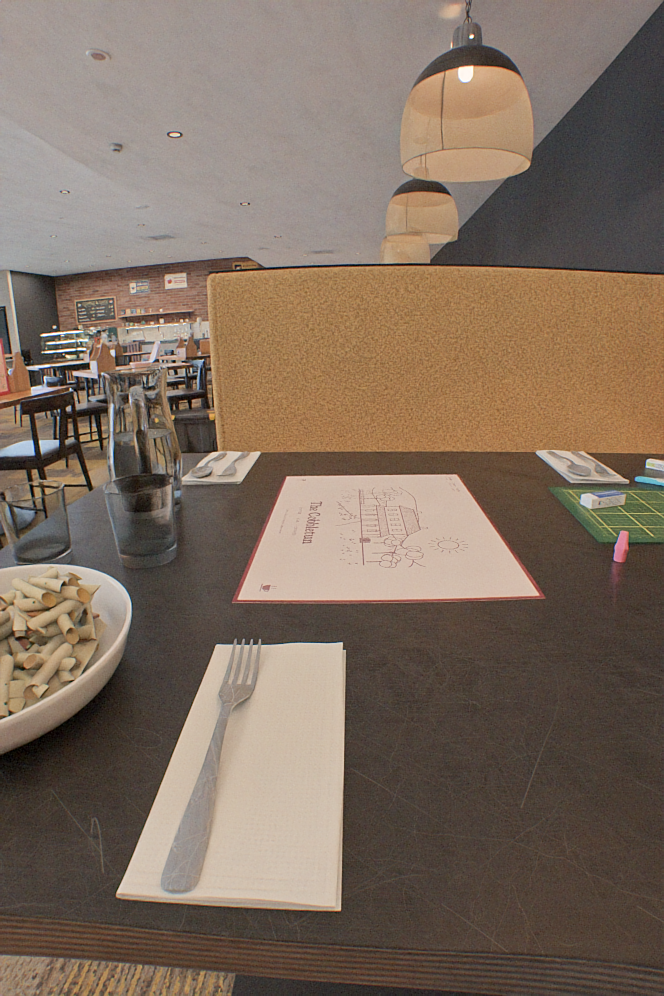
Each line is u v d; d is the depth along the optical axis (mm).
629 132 2441
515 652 381
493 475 846
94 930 197
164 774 276
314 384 1469
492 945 184
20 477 3743
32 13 2149
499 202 5124
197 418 4129
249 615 448
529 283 1339
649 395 1396
